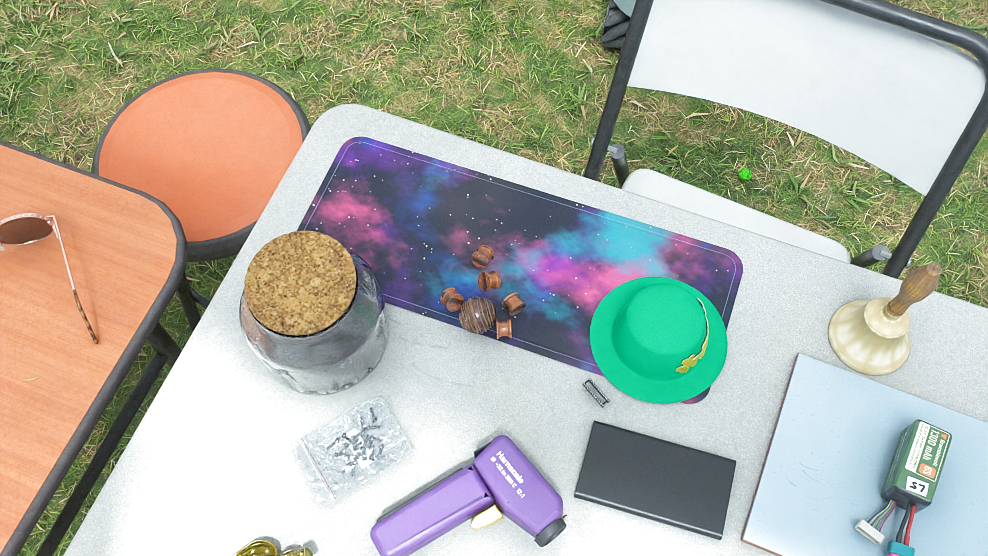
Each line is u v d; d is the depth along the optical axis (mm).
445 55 2068
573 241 1017
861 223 1874
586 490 889
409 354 962
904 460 862
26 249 1018
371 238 1020
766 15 1161
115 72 2052
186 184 1384
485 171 1059
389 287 994
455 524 863
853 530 872
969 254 1842
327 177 1055
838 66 1161
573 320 976
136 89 2032
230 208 1367
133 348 970
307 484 903
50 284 999
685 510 880
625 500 885
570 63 2056
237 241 1356
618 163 1345
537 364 956
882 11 1075
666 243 1015
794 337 968
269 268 861
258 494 899
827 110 1194
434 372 953
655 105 2002
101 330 975
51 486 908
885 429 914
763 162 1940
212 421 931
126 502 896
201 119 1436
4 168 1065
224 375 953
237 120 1435
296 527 885
